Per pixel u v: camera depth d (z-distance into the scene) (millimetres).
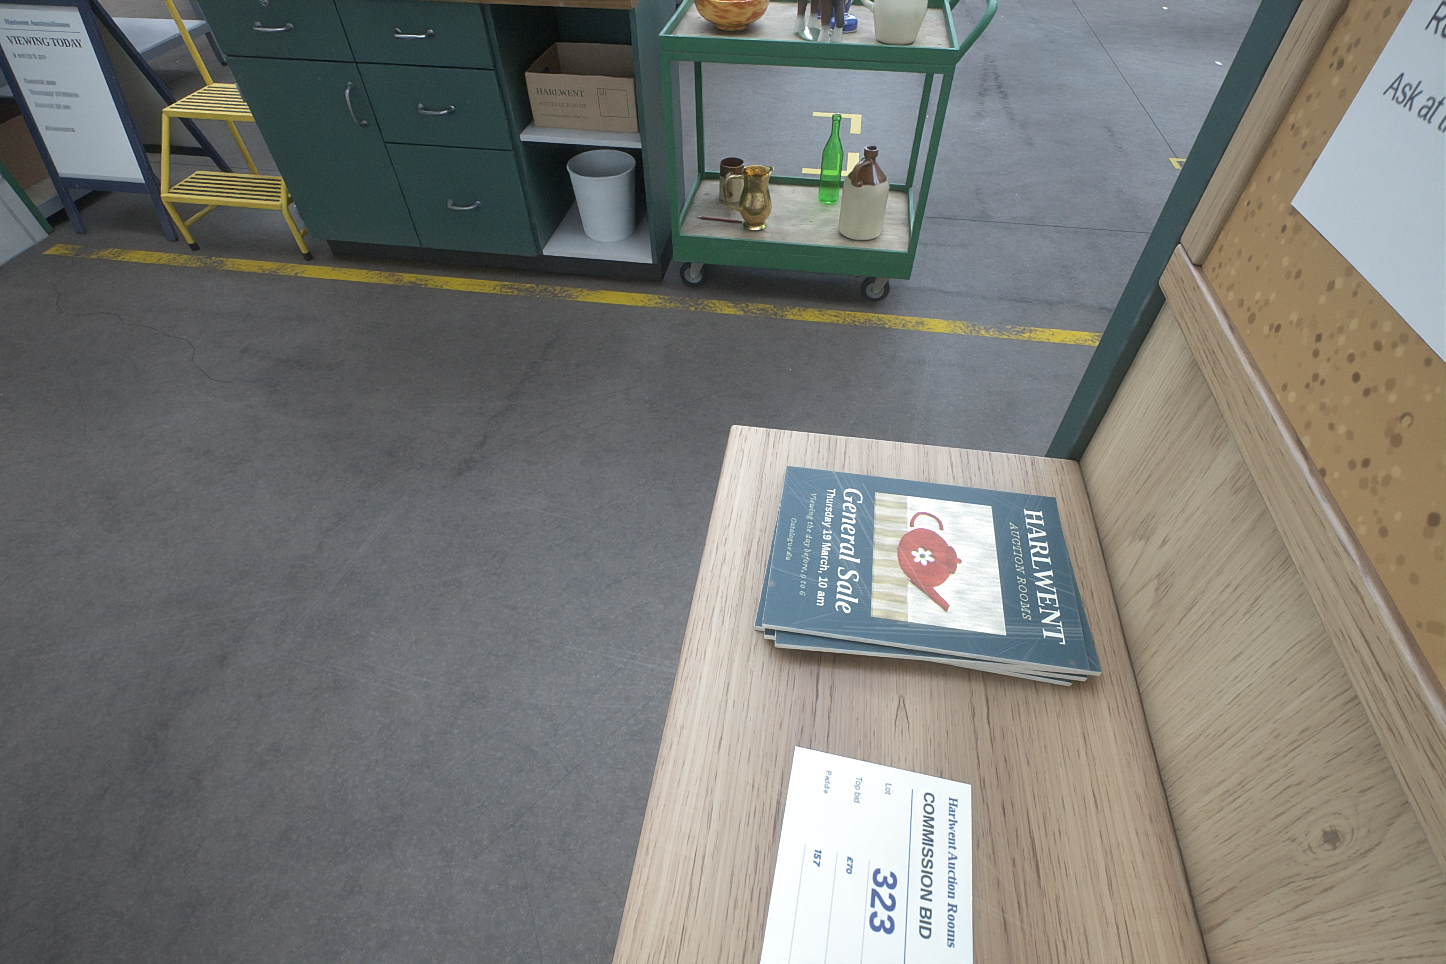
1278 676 328
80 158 2596
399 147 2228
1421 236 263
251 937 1165
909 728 434
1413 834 251
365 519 1775
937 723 437
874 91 3828
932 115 3595
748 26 2021
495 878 1225
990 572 490
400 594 1623
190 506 1804
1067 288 2500
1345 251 301
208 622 1572
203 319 2368
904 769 417
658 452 1938
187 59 4187
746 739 430
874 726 435
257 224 2814
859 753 424
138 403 2076
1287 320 334
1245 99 387
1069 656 446
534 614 1587
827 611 469
